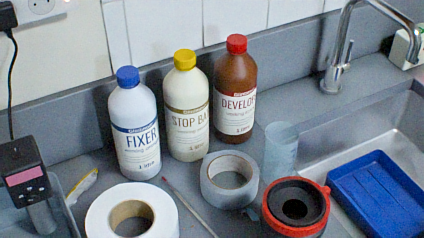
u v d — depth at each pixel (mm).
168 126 917
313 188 749
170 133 924
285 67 1112
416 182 1159
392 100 1193
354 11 1107
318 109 1085
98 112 928
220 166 936
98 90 895
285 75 1131
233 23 974
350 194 1127
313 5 1052
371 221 1072
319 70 1182
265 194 739
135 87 804
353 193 1131
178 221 863
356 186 1146
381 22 1183
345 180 1160
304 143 1114
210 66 995
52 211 782
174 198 900
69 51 838
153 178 935
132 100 805
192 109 865
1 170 658
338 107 1090
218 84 907
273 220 704
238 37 871
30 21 728
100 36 850
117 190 844
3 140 858
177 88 843
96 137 965
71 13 794
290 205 811
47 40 803
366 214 1086
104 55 879
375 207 1100
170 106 870
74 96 876
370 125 1216
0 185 915
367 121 1195
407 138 1266
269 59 1069
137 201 834
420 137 1221
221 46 982
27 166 666
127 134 837
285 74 1128
